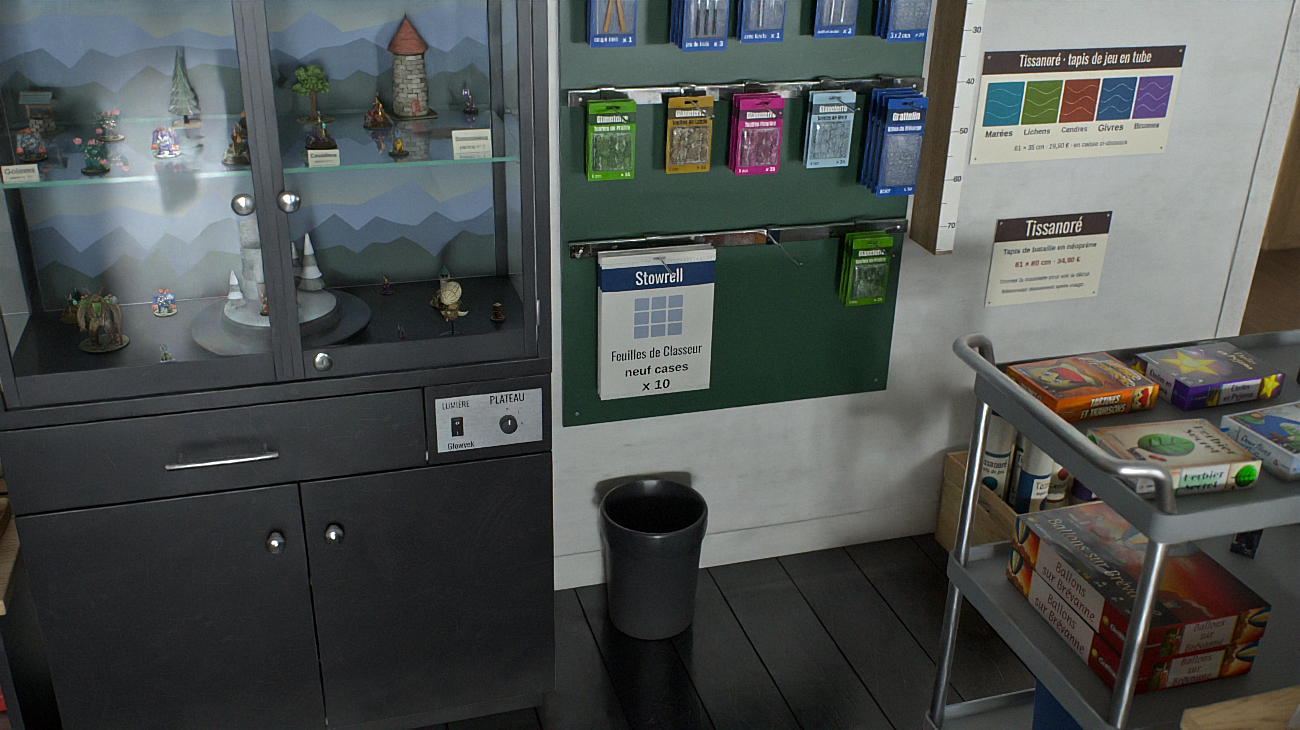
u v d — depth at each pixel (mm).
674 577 2549
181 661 2087
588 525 2735
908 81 2463
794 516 2897
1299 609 1945
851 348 2726
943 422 2911
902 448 2908
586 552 2758
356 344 1948
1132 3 2592
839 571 2874
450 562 2163
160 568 2004
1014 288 2804
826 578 2846
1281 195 4994
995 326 2839
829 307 2665
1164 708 1721
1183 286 2955
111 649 2039
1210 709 1435
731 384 2673
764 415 2752
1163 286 2937
